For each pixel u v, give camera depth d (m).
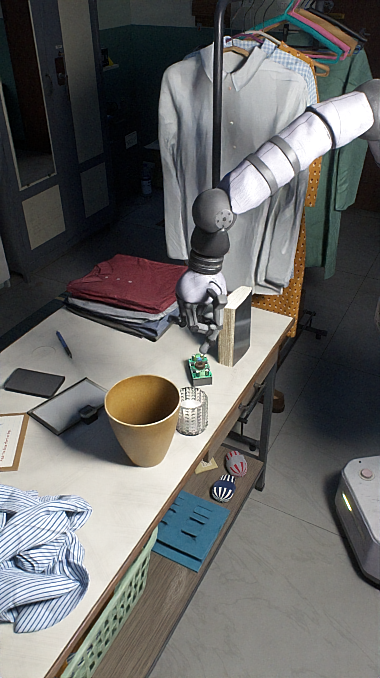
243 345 1.374
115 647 1.359
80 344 1.443
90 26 2.996
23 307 2.968
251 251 1.701
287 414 2.268
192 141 1.622
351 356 2.587
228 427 1.345
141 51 4.209
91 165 3.343
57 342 1.451
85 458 1.118
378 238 3.639
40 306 2.975
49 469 1.095
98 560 0.930
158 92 4.323
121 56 4.132
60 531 0.889
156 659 1.351
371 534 1.530
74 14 2.865
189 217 1.770
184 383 1.309
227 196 0.868
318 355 2.596
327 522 1.838
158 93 4.328
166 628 1.396
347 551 1.749
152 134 4.553
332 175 2.239
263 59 1.399
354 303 2.974
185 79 1.546
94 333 1.484
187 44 4.006
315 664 1.470
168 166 1.707
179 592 1.475
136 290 1.508
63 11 2.791
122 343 1.445
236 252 1.764
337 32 1.754
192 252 0.930
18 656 0.802
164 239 3.651
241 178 0.860
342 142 0.888
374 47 3.433
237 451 1.836
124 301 1.440
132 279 1.571
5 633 0.830
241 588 1.650
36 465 1.104
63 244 3.313
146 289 1.517
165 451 1.073
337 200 2.289
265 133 1.512
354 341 2.686
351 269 3.289
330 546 1.764
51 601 0.858
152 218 3.940
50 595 0.836
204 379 1.291
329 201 2.421
